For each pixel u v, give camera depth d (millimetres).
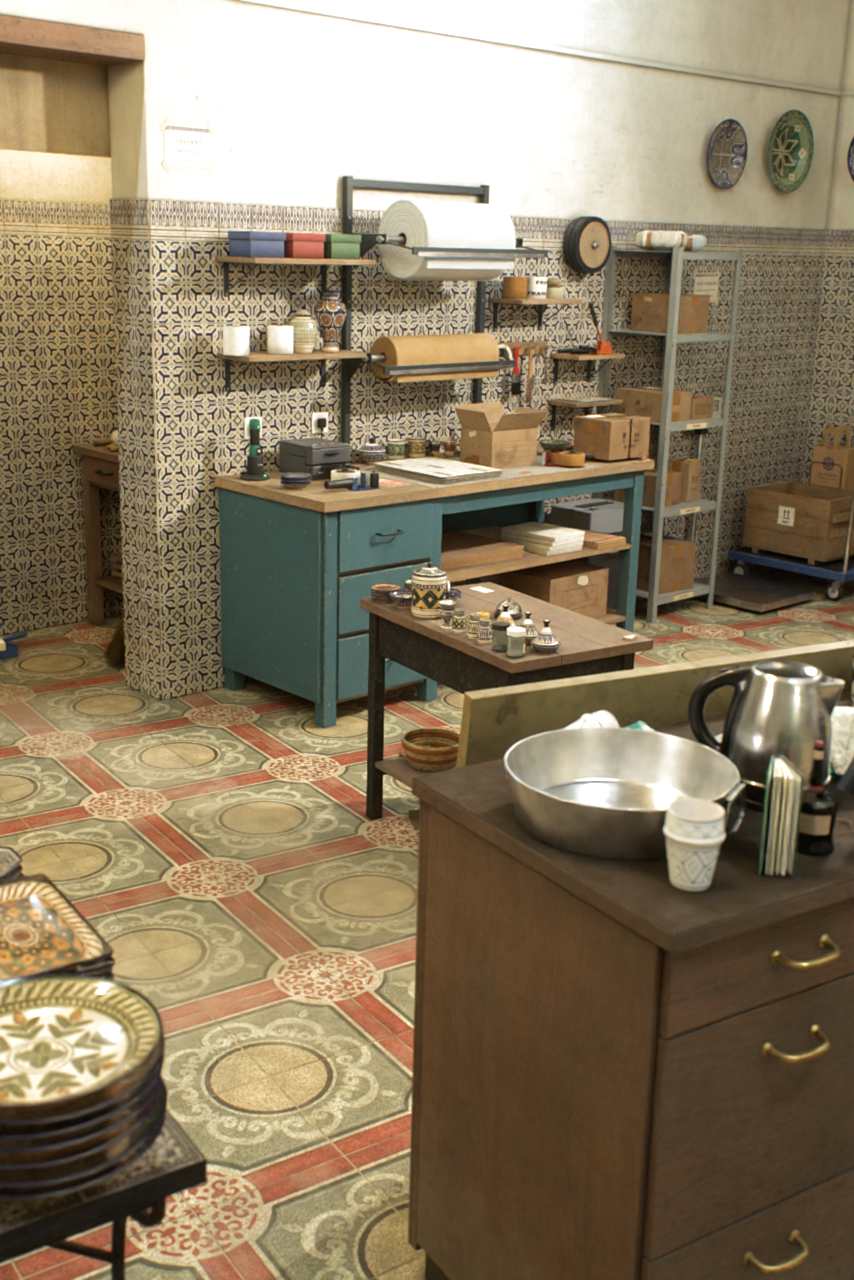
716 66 7193
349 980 3583
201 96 5256
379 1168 2866
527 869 2104
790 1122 2094
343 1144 2938
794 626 7098
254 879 4132
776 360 8083
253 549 5540
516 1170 2232
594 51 6586
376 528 5374
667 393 6784
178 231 5299
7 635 6560
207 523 5663
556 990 2080
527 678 3896
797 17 7551
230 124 5363
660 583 7156
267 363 5696
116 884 4079
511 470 5996
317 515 5209
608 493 7323
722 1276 2091
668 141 7068
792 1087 2076
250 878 4138
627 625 6573
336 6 5575
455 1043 2341
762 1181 2090
